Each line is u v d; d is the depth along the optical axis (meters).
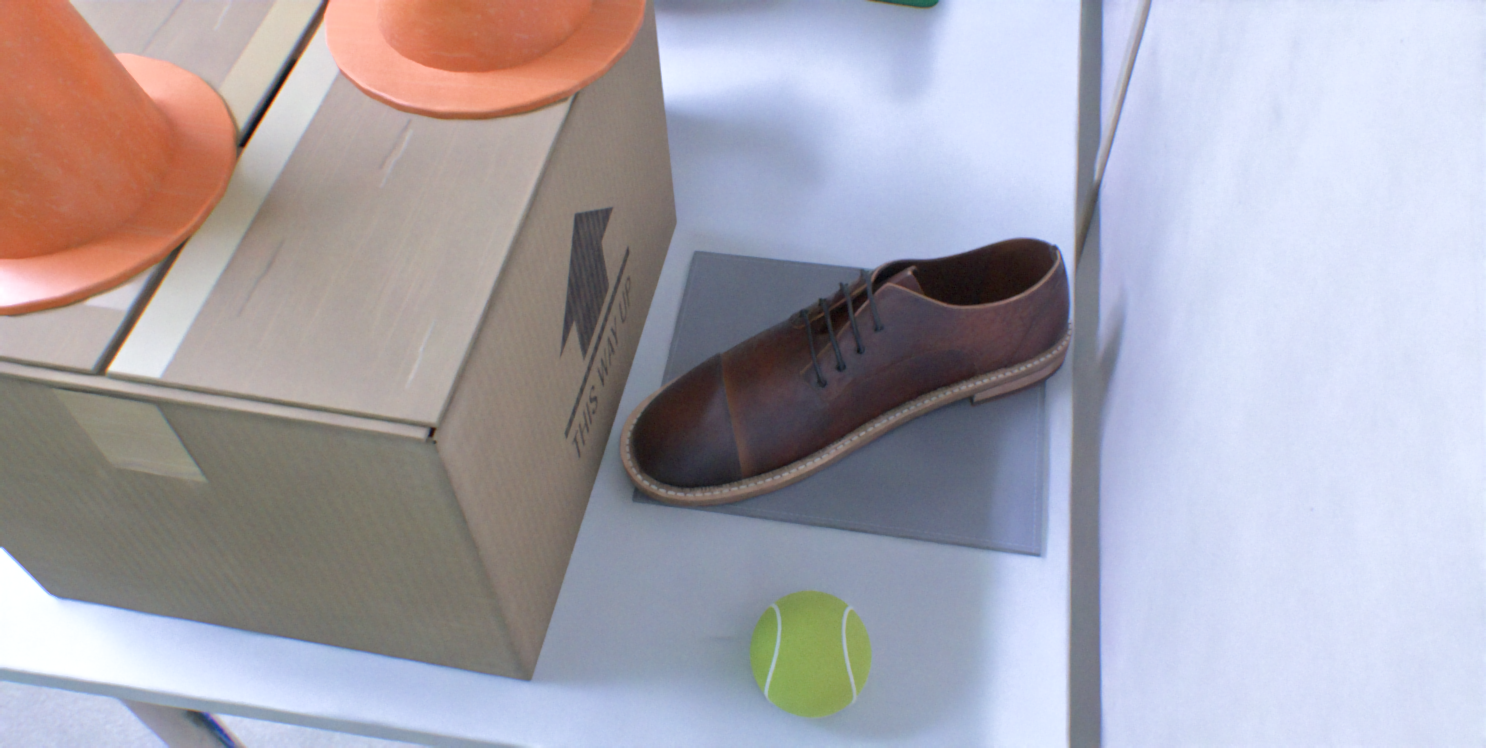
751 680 0.711
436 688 0.717
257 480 0.584
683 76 1.019
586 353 0.725
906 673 0.710
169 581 0.705
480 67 0.638
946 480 0.778
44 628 0.751
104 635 0.746
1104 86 1.004
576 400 0.718
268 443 0.552
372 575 0.644
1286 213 0.466
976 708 0.696
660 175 0.848
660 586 0.748
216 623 0.741
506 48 0.634
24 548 0.709
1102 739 0.703
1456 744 0.288
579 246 0.682
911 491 0.775
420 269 0.570
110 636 0.746
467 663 0.710
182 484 0.603
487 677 0.719
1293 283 0.448
